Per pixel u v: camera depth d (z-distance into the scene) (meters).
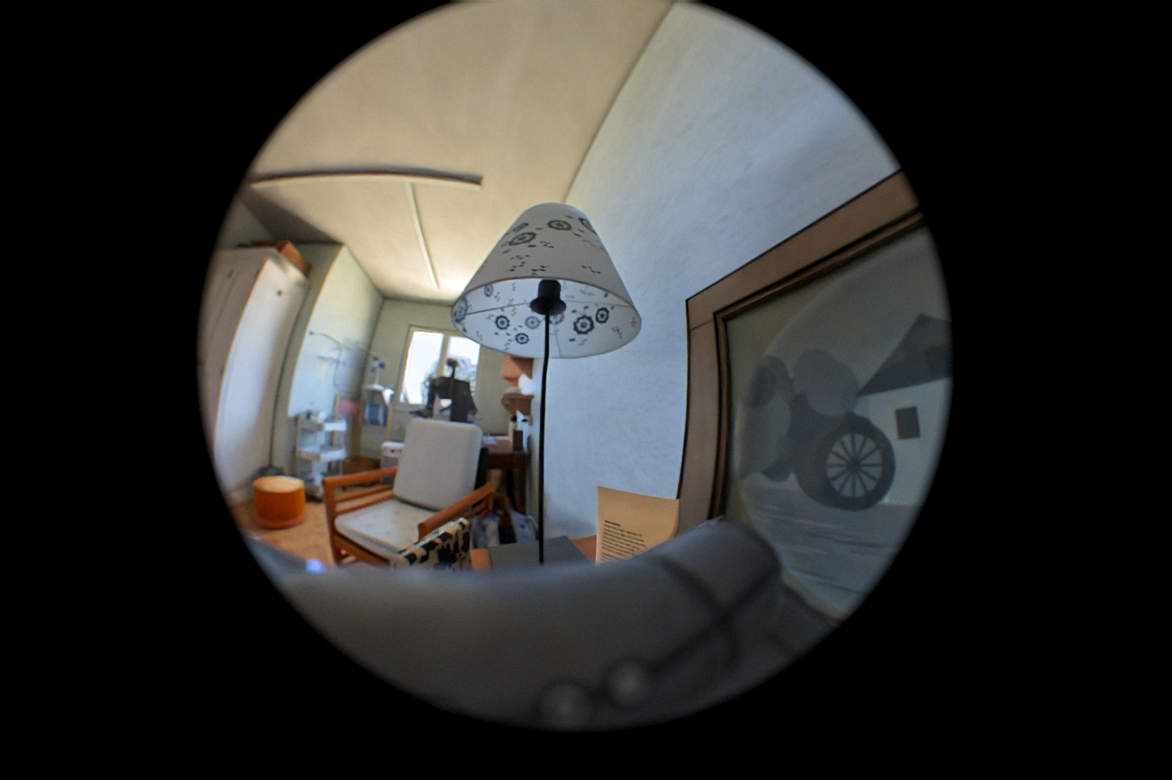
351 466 1.549
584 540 0.327
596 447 0.600
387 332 2.487
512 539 0.695
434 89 0.546
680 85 0.307
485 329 0.377
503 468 1.359
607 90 0.661
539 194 1.356
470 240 1.762
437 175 1.082
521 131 0.888
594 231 0.307
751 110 0.175
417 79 0.464
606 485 0.520
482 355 3.002
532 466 1.390
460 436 1.013
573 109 0.773
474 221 1.552
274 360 0.897
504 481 2.286
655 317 0.431
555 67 0.546
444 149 0.912
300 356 1.107
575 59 0.508
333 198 0.948
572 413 0.806
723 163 0.255
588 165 0.993
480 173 1.136
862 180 0.080
